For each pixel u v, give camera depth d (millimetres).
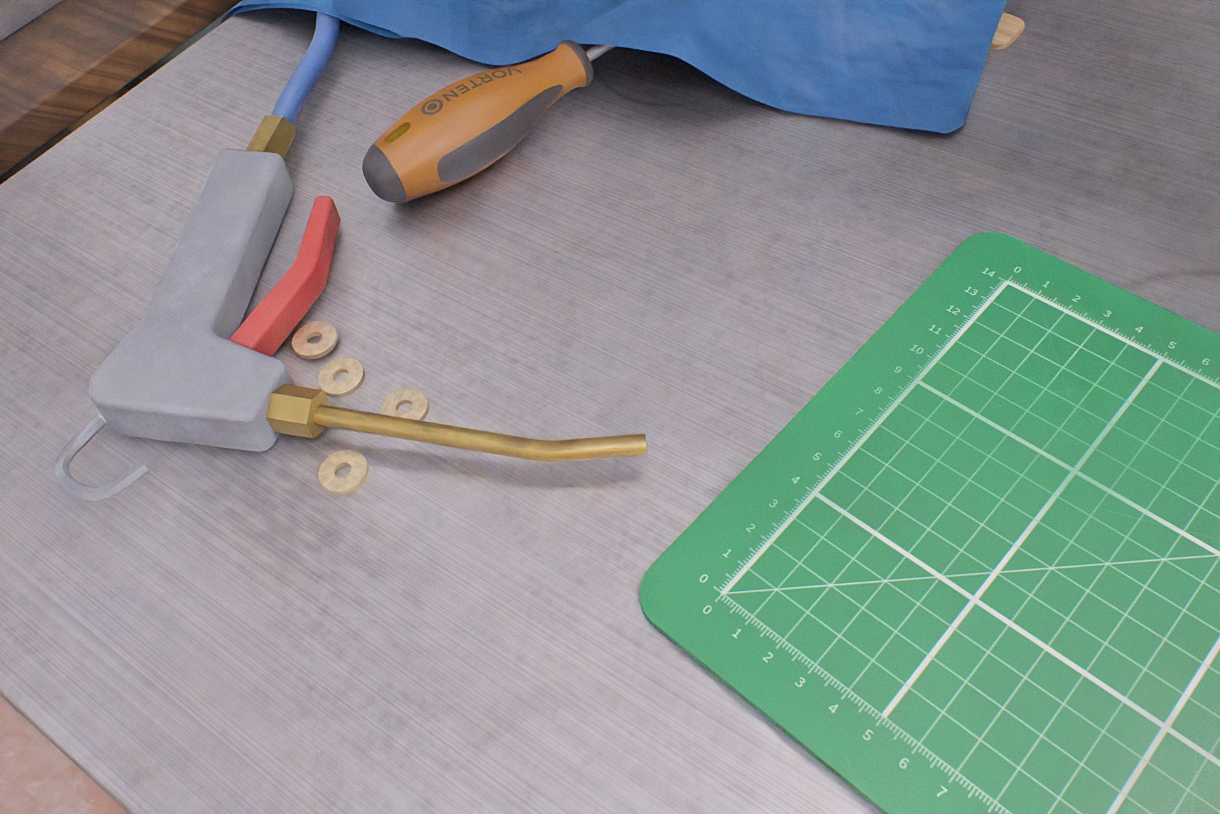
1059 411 334
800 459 334
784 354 364
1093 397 335
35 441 379
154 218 446
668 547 320
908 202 402
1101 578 298
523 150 446
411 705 302
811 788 276
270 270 419
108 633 328
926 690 285
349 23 520
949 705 282
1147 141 408
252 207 414
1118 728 273
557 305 390
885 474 327
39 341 409
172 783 296
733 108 448
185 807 292
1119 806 262
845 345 364
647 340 375
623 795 281
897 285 378
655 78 466
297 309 391
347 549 336
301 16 529
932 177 409
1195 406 329
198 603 331
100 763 302
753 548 316
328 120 474
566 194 427
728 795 278
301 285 391
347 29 517
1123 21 454
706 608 306
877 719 282
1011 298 364
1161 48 440
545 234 414
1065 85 433
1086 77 434
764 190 415
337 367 381
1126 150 406
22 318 418
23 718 1254
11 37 662
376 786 289
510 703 299
